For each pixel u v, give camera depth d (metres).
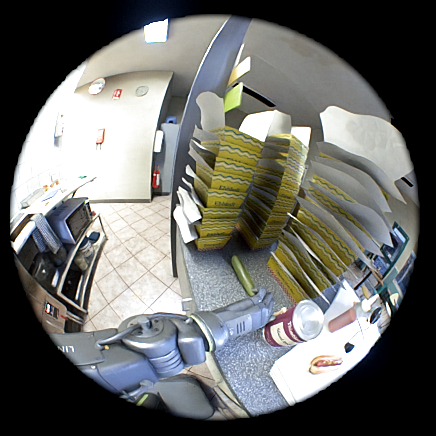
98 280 0.692
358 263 1.467
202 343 0.070
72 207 0.511
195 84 0.316
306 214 0.251
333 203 0.177
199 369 0.333
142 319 0.069
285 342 0.111
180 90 1.704
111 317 0.474
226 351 0.134
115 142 1.362
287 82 0.778
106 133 1.160
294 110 1.605
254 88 1.366
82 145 0.973
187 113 0.412
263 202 0.399
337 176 0.141
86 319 0.287
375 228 0.067
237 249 0.446
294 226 0.288
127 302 0.679
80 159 1.098
